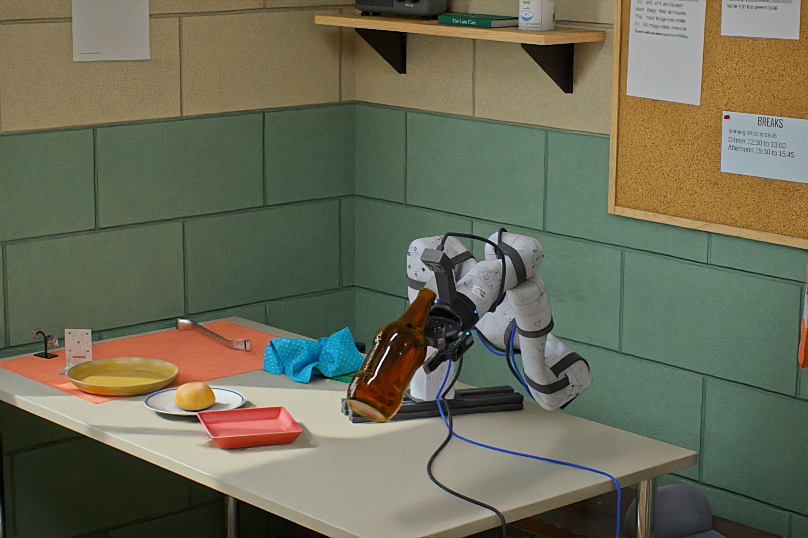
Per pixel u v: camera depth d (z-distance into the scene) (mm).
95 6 4229
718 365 3997
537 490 3284
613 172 4123
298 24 4639
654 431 4163
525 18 4100
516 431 3641
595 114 4174
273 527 4844
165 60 4386
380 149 4754
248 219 4629
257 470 3384
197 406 3735
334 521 3114
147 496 4552
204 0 4435
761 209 3833
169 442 3550
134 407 3788
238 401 3785
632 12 4026
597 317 4250
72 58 4214
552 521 3979
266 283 4700
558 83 4193
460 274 3696
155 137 4401
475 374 4591
